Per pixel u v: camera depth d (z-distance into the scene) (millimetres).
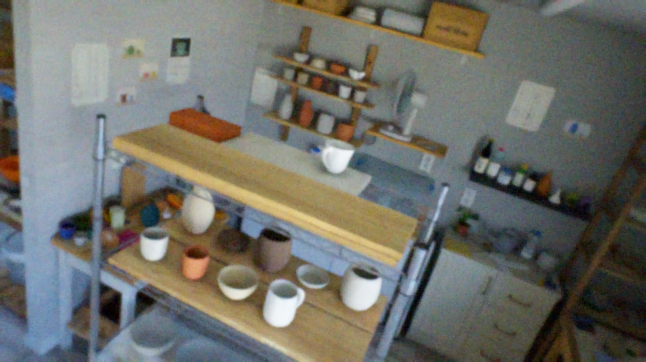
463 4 2830
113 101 2307
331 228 978
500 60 2846
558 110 2805
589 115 2748
